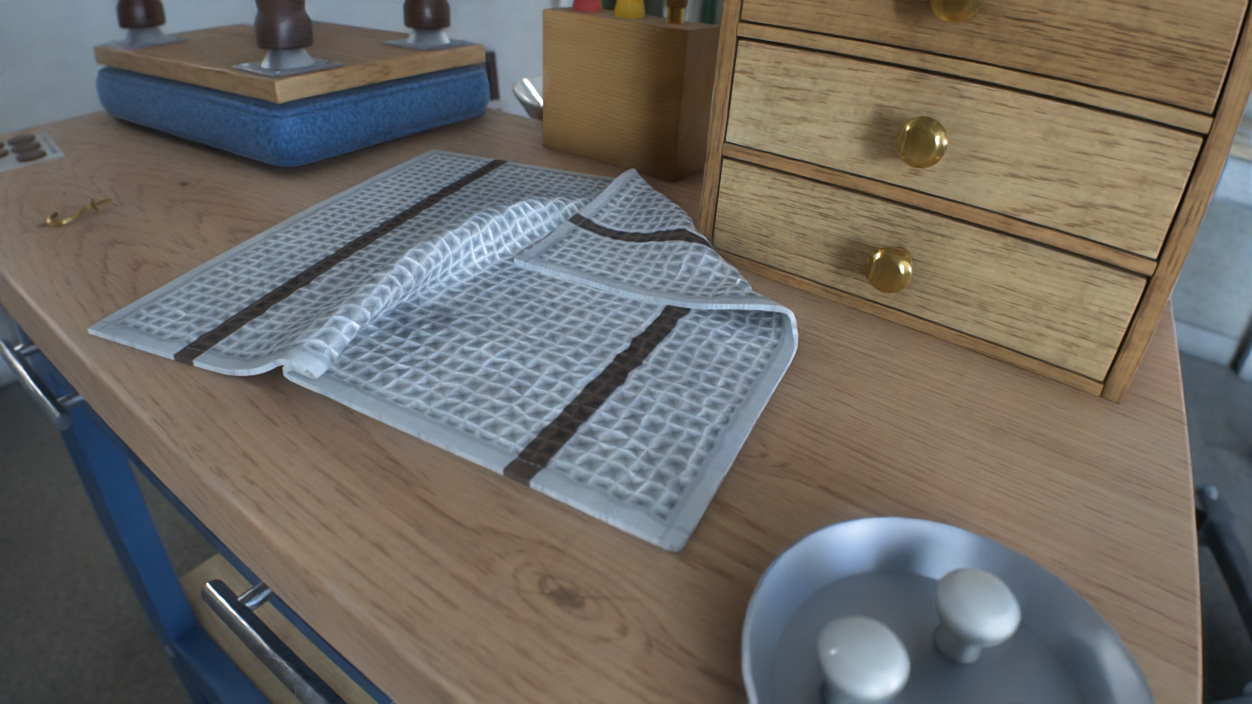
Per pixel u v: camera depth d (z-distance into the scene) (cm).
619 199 46.1
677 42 49.0
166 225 41.0
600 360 30.7
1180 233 26.9
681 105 50.9
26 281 33.9
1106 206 28.3
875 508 24.2
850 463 26.2
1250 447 164.2
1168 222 27.0
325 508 22.4
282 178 49.3
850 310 37.2
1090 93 27.1
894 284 33.1
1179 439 28.7
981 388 31.3
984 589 17.8
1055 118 28.3
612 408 27.7
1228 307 195.4
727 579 21.1
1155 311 28.5
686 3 50.1
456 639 18.7
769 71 35.2
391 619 19.0
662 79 50.8
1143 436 28.8
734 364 31.1
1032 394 31.2
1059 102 28.0
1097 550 22.8
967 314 33.8
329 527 21.7
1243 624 108.5
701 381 29.8
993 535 23.3
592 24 52.4
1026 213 30.4
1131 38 25.4
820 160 35.4
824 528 20.7
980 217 31.7
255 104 48.8
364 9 201.4
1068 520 24.1
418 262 33.2
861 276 36.4
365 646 19.8
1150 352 35.4
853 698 15.7
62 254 36.8
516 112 272.0
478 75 63.2
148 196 45.1
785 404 29.3
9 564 108.6
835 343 34.0
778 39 34.3
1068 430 28.9
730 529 22.9
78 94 144.7
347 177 50.1
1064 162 28.7
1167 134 25.9
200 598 82.7
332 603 19.9
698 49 50.3
